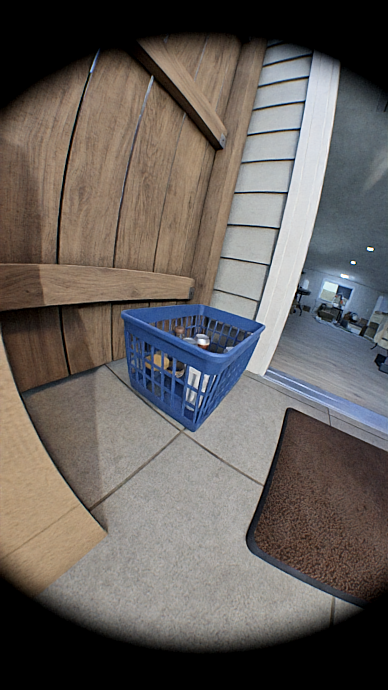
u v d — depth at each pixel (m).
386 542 0.135
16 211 0.178
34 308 0.275
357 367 1.121
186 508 0.216
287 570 0.133
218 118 0.365
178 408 0.435
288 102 0.333
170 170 0.399
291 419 0.457
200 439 0.360
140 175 0.335
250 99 0.364
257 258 0.607
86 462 0.241
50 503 0.103
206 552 0.158
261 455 0.341
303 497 0.239
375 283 5.624
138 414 0.387
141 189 0.359
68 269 0.283
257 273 0.628
